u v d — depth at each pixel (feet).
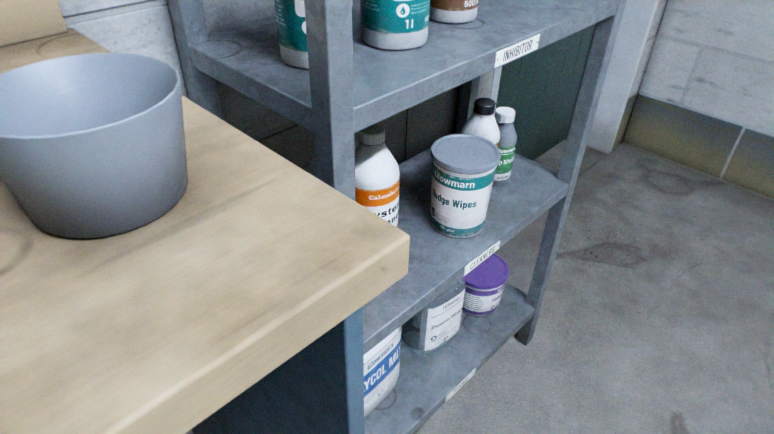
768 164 6.155
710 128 6.427
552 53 5.956
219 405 0.817
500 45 2.204
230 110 2.552
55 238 0.981
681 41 6.255
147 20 2.095
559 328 4.683
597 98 3.203
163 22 2.143
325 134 1.715
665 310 4.876
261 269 0.925
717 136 6.410
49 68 1.057
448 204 2.923
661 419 3.997
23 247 0.960
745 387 4.234
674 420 3.993
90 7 1.930
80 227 0.949
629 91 6.593
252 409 2.044
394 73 1.952
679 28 6.205
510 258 5.404
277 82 1.870
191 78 2.235
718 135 6.398
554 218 3.732
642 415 4.021
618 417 4.004
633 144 7.188
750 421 3.997
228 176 1.155
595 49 3.022
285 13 1.856
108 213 0.944
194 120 1.356
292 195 1.103
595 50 3.024
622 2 2.853
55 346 0.787
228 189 1.116
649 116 6.879
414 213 3.245
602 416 4.008
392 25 2.062
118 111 1.144
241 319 0.835
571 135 3.361
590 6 2.670
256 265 0.933
